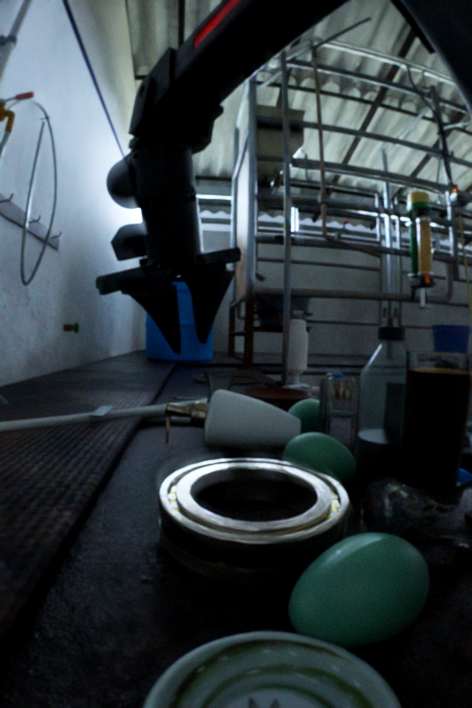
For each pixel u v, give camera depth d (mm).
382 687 91
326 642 120
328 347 3356
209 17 200
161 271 305
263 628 156
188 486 265
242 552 189
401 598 122
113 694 106
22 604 139
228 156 3028
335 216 3779
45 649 124
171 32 1782
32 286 1006
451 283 1796
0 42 553
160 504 235
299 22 178
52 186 1071
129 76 1910
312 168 2507
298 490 290
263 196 1679
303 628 128
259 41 198
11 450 360
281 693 105
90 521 261
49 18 738
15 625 126
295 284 3296
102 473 331
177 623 158
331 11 166
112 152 1798
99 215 1693
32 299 1012
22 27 622
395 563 133
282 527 204
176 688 100
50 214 1088
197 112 281
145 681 116
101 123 1512
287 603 176
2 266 812
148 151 273
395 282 3389
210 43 201
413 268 1720
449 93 2009
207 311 361
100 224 1728
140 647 137
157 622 157
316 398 1703
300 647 122
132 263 2730
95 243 1669
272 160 1683
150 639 144
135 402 698
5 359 856
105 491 322
